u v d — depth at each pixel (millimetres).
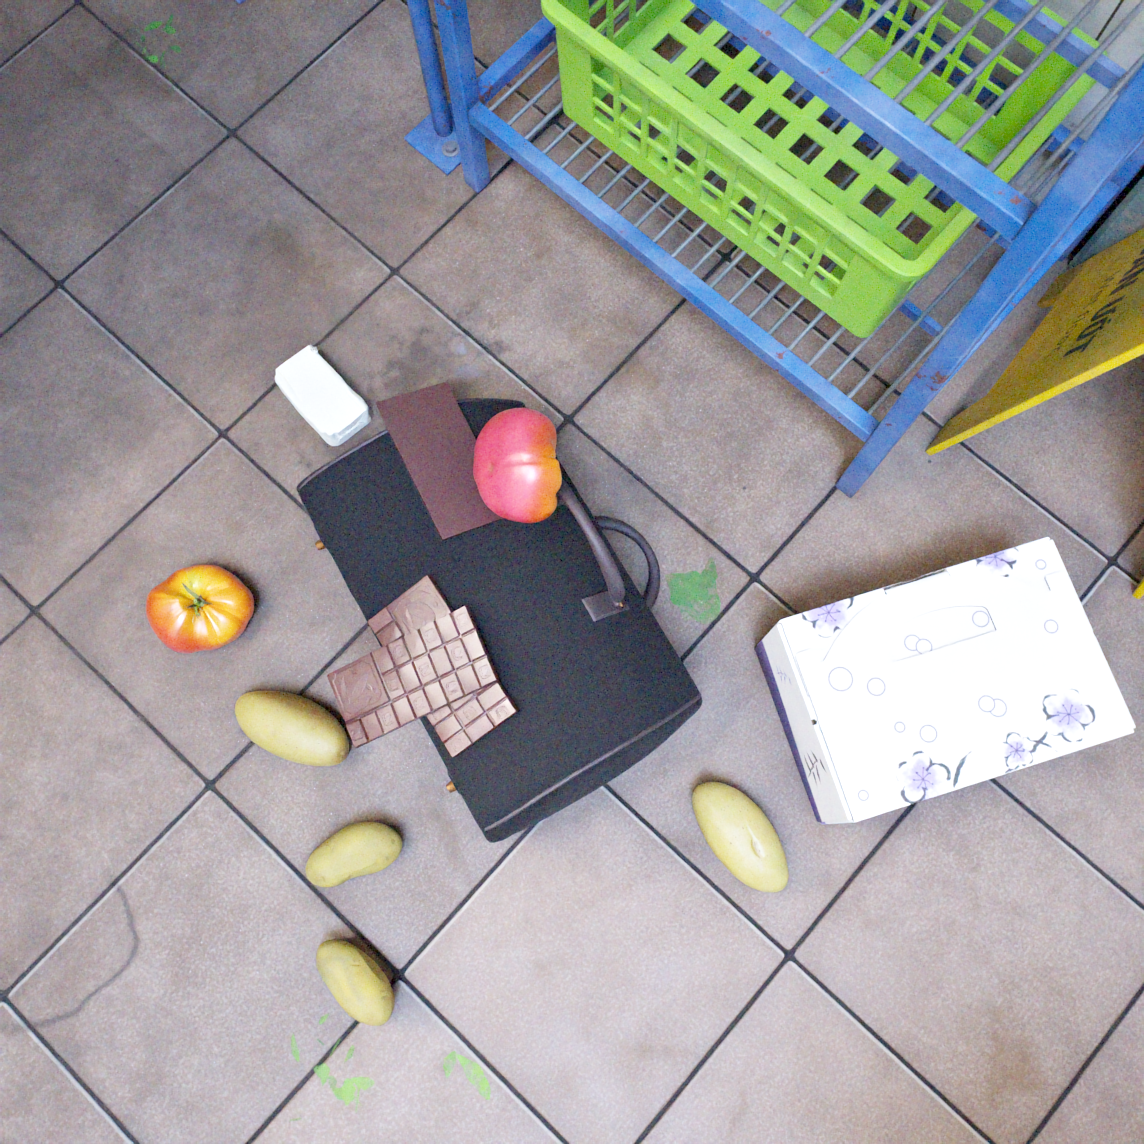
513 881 1184
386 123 1420
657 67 1248
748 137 1225
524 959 1164
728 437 1310
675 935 1169
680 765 1214
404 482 1066
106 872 1189
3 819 1204
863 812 1057
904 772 1064
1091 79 1047
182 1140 1123
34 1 1467
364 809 1204
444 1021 1152
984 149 1219
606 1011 1151
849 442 1308
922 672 1085
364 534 1063
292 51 1447
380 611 1044
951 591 1107
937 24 1265
